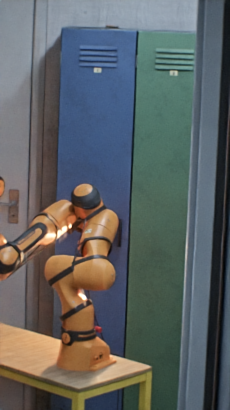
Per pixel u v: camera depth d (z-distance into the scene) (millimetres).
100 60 4676
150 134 4728
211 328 2218
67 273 4093
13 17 5112
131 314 4848
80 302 4120
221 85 2144
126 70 4686
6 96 5168
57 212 4348
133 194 4767
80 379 4028
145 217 4783
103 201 4772
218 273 2201
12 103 5173
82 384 3974
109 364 4204
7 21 5115
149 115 4716
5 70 5149
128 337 4864
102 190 4764
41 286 5291
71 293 4119
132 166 4769
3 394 5389
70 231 4391
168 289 4832
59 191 4764
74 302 4111
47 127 5175
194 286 2096
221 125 2156
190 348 2115
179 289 4832
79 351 4123
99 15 5096
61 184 4760
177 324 4856
